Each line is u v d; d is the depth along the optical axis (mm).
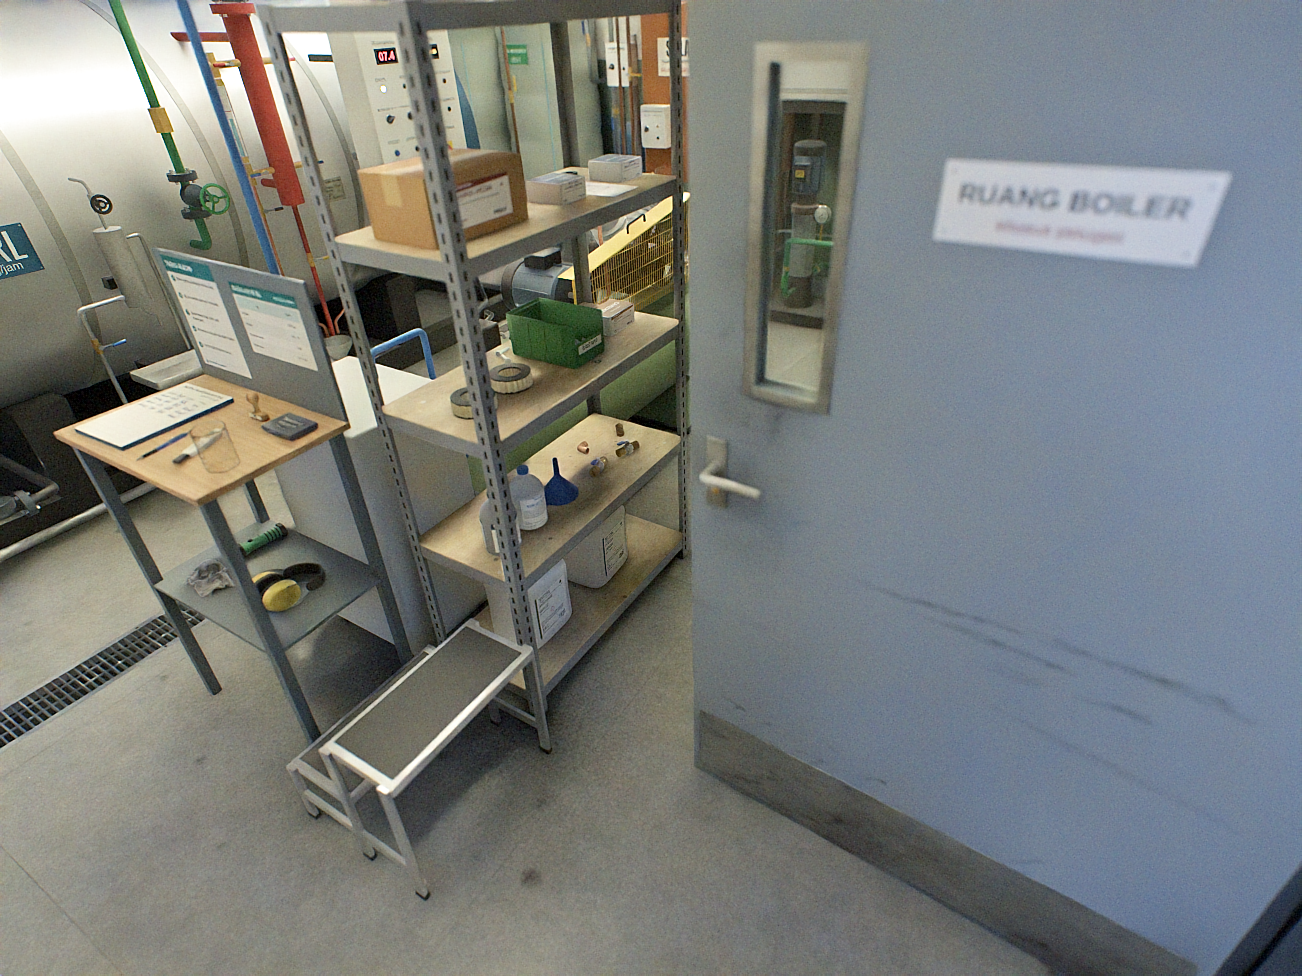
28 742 2228
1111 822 1339
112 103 2813
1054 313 990
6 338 2687
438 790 2026
